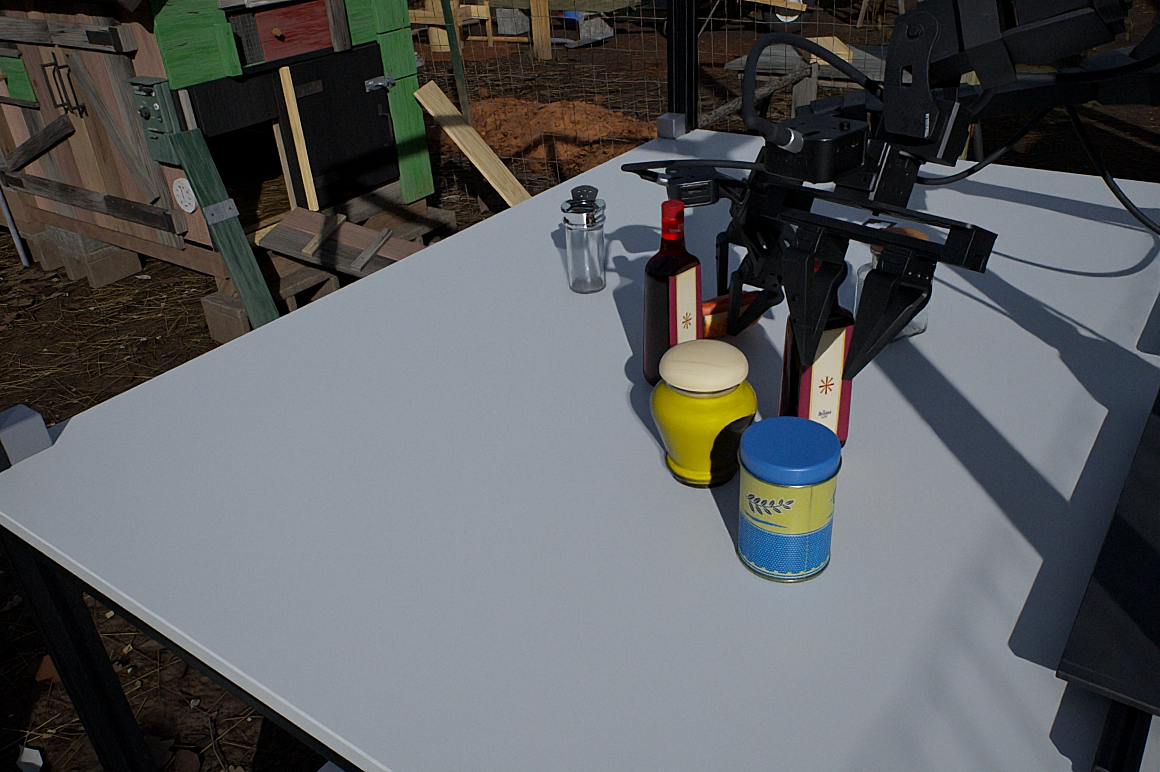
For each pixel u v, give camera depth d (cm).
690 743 53.9
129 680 174.6
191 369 98.4
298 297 325.8
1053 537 67.4
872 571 65.4
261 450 83.9
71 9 267.2
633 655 60.0
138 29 255.8
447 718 56.5
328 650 62.0
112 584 69.1
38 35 280.3
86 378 282.2
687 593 64.6
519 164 449.9
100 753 101.0
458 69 366.3
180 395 93.6
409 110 328.9
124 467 82.8
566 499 74.8
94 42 263.6
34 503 78.8
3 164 342.8
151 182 282.7
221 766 156.5
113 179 296.0
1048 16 52.7
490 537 71.2
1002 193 130.1
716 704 56.2
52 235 345.8
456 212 392.5
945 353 91.8
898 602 62.7
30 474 82.7
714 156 153.5
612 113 487.8
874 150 56.6
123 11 256.2
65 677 95.2
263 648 62.5
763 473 61.2
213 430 87.4
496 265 118.4
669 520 71.7
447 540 71.2
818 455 61.2
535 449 81.3
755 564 65.4
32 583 87.2
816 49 58.7
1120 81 78.2
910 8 770.2
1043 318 96.9
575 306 106.3
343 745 55.7
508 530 71.8
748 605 63.3
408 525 73.1
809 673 57.8
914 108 56.2
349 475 79.6
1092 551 65.9
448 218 349.1
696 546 68.9
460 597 65.6
